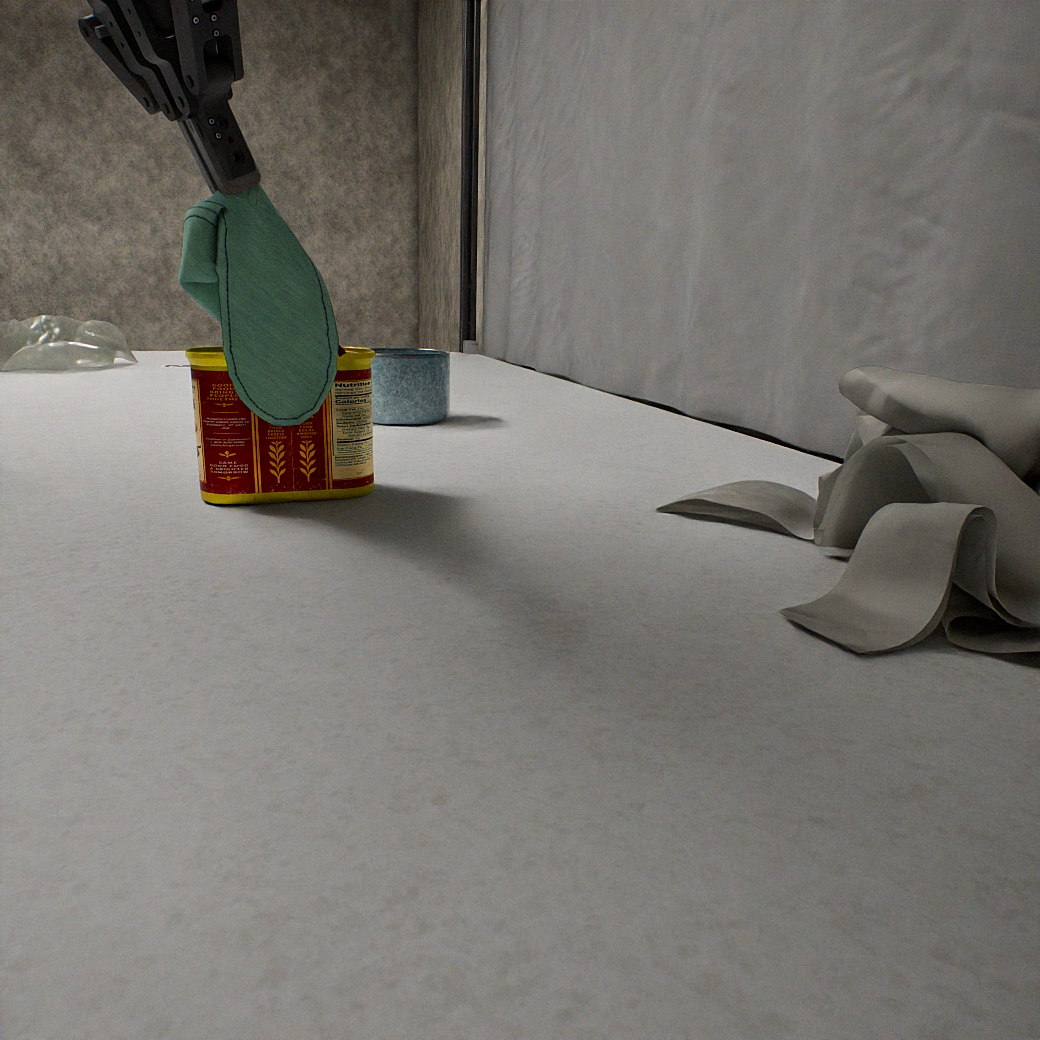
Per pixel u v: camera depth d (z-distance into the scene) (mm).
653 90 887
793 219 678
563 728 218
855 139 585
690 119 828
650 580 337
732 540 398
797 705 235
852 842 174
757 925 150
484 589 321
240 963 138
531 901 155
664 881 161
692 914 152
